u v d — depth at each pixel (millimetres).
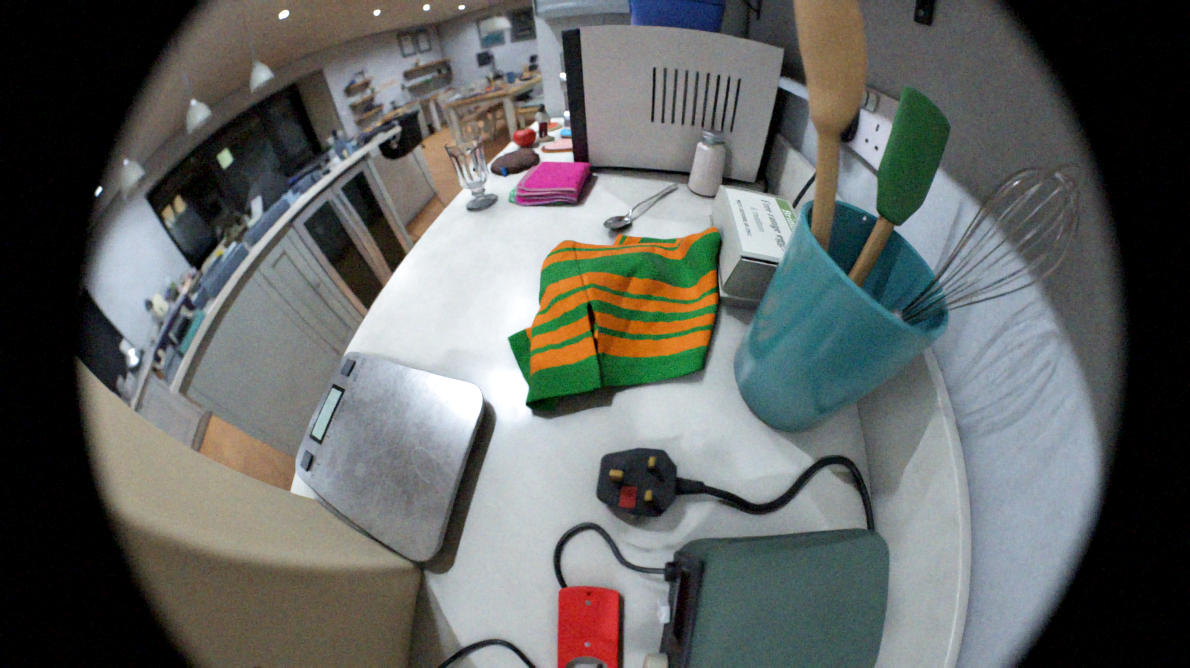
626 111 396
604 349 256
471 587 162
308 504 161
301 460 188
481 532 188
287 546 74
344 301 1207
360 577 103
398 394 236
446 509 181
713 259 294
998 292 76
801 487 194
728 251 275
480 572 170
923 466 124
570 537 188
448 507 183
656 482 188
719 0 239
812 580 94
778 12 283
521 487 210
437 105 4433
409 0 1469
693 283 312
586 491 208
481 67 4250
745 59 281
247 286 612
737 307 301
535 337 265
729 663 76
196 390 365
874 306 102
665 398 249
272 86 1108
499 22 2057
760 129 371
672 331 281
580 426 238
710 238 294
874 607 72
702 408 242
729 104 351
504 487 210
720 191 325
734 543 126
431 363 277
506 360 277
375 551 150
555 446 229
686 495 202
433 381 244
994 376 79
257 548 50
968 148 73
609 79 352
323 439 206
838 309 122
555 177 434
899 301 153
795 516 181
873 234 150
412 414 225
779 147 406
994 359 80
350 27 1361
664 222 395
